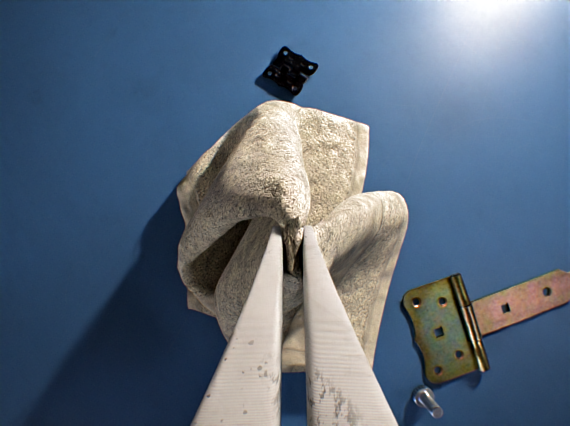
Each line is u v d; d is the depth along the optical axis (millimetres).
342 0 312
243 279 196
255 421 87
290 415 279
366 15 309
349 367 97
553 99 292
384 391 276
